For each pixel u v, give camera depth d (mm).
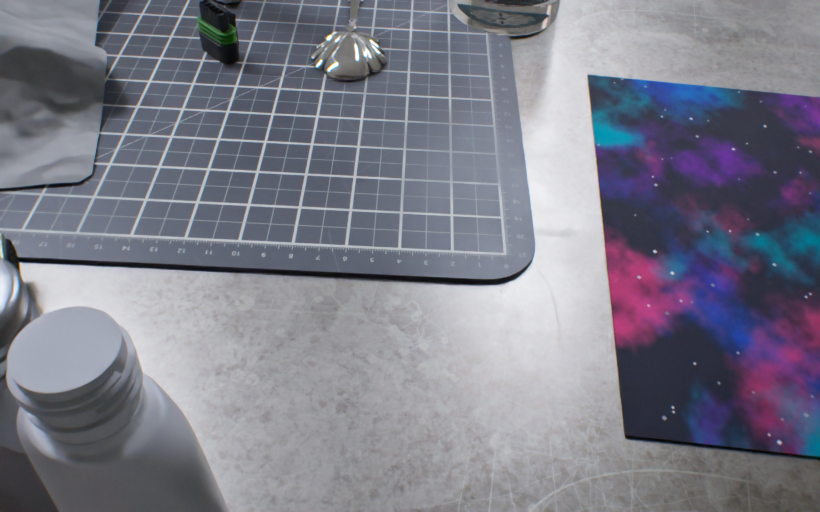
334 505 270
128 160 392
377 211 375
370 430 292
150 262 343
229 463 279
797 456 294
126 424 161
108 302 329
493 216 377
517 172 402
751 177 412
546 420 299
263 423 291
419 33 497
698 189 402
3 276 213
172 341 316
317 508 269
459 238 365
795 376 319
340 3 519
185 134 409
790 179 413
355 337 323
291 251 353
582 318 337
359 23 502
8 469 225
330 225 366
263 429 289
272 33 487
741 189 404
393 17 510
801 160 425
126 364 154
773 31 530
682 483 283
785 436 298
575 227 378
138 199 372
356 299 338
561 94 461
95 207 366
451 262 353
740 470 288
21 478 229
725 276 358
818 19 546
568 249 367
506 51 488
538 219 381
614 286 350
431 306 337
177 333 319
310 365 311
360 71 455
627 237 374
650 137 433
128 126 412
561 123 440
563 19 526
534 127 436
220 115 423
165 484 166
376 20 506
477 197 387
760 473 288
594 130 435
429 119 431
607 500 277
